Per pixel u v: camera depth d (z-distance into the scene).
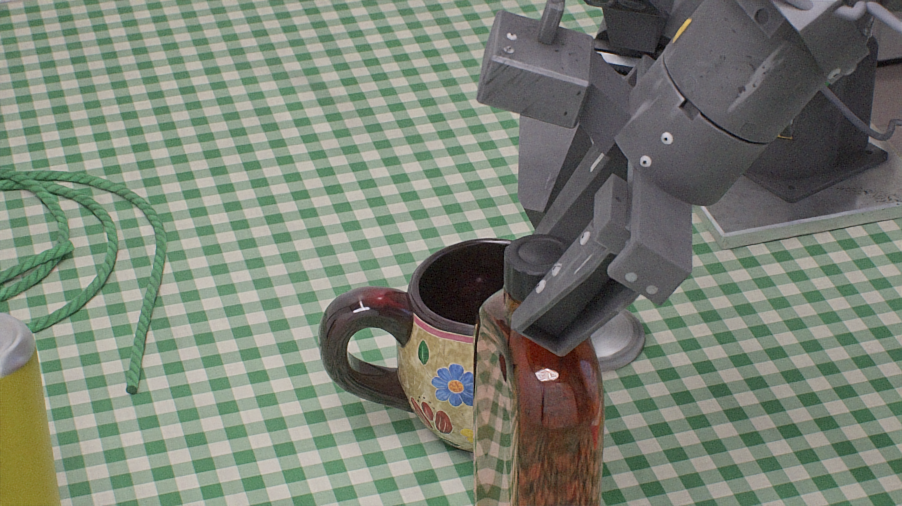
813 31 0.740
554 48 0.815
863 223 1.269
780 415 1.116
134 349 1.158
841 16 0.737
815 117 1.263
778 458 1.086
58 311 1.189
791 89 0.786
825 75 0.787
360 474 1.077
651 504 1.056
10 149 1.353
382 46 1.467
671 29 0.935
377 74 1.433
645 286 0.786
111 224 1.265
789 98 0.790
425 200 1.298
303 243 1.258
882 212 1.269
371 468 1.081
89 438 1.103
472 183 1.314
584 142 0.950
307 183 1.315
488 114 1.387
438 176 1.321
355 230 1.270
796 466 1.080
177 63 1.448
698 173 0.810
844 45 0.770
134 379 1.135
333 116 1.386
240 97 1.408
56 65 1.447
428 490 1.066
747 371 1.149
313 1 1.526
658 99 0.806
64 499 1.062
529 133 0.945
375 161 1.337
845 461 1.083
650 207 0.799
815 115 1.262
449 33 1.483
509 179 1.318
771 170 1.284
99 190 1.310
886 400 1.126
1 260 1.245
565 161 0.933
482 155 1.343
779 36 0.766
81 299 1.200
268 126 1.375
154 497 1.063
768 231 1.250
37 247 1.256
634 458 1.087
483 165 1.332
